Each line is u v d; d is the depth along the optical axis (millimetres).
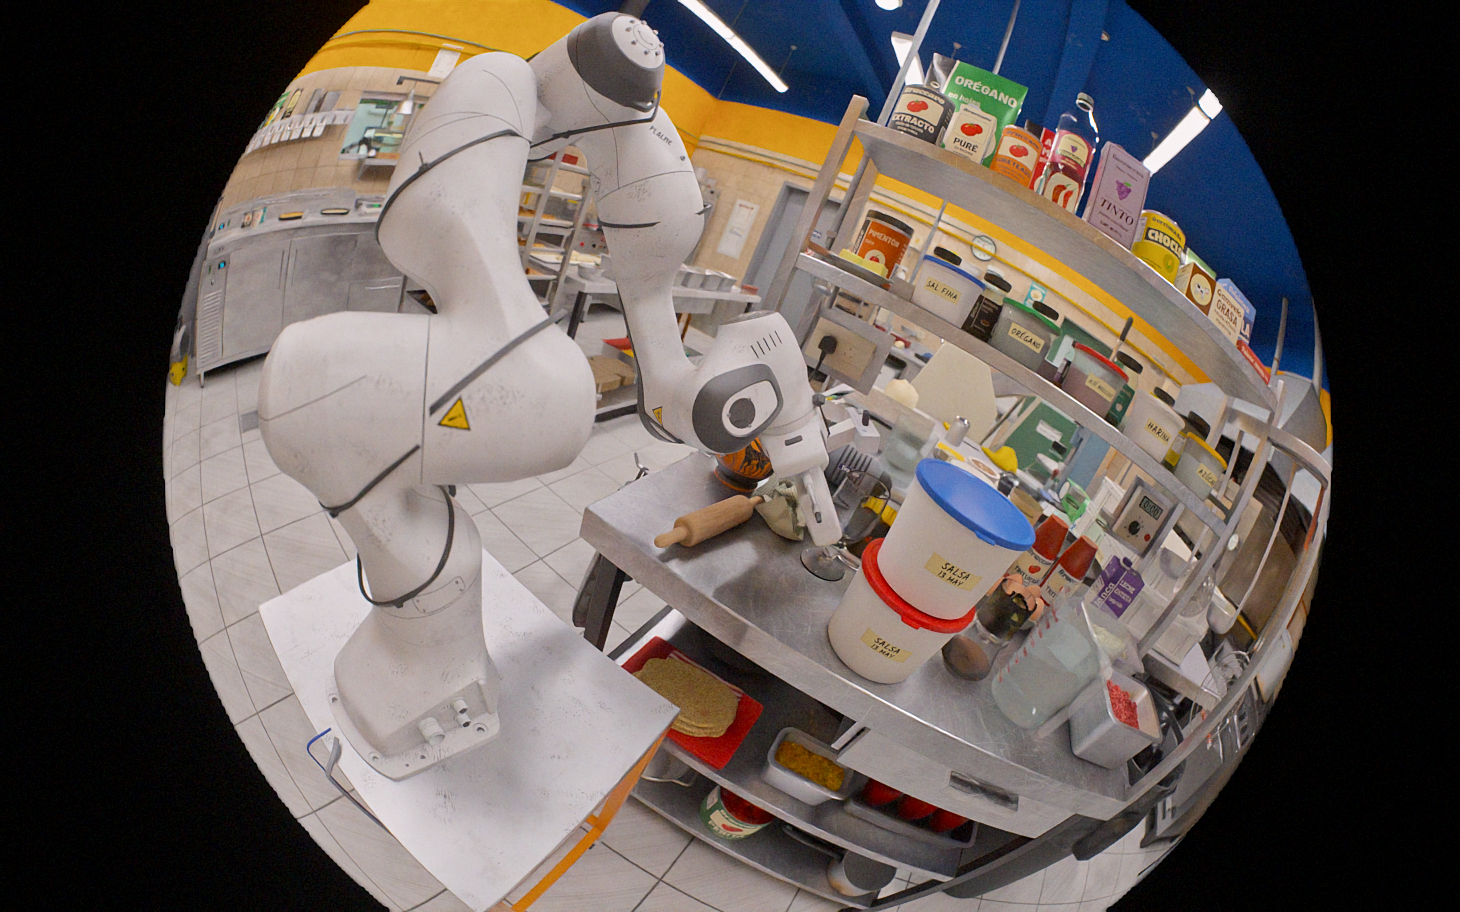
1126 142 2114
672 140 399
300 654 283
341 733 250
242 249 1017
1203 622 727
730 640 565
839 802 717
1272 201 694
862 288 711
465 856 223
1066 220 536
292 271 1495
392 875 385
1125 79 1360
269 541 948
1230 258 2126
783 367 534
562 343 286
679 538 602
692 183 424
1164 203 2476
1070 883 757
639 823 913
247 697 451
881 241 802
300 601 334
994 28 1815
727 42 3962
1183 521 2115
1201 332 470
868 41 2804
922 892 598
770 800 688
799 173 4622
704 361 519
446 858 209
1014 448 4570
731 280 2908
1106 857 836
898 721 490
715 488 794
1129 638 640
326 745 223
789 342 536
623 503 659
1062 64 1582
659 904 697
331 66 973
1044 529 821
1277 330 1844
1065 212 533
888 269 827
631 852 822
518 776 334
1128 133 1970
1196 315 458
